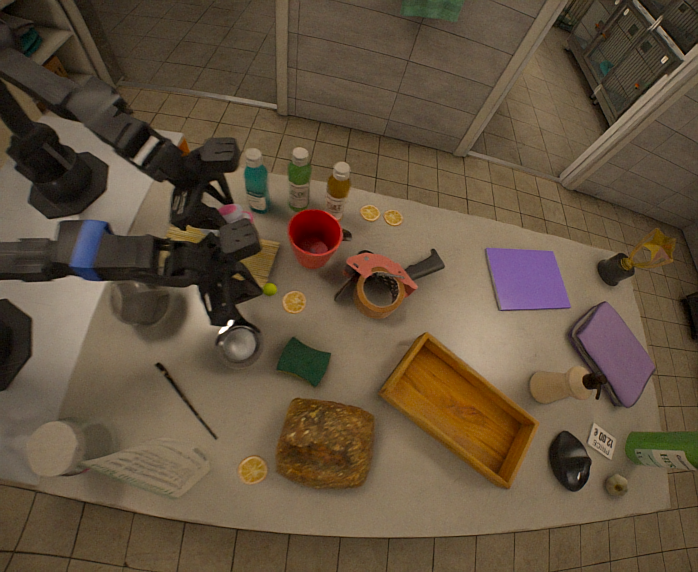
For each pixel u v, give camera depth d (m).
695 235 2.312
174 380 0.524
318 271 0.665
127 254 0.328
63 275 0.315
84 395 0.478
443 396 0.603
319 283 0.654
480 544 1.187
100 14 2.013
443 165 2.016
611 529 1.304
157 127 1.680
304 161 0.575
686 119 1.518
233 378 0.548
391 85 1.668
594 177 2.086
